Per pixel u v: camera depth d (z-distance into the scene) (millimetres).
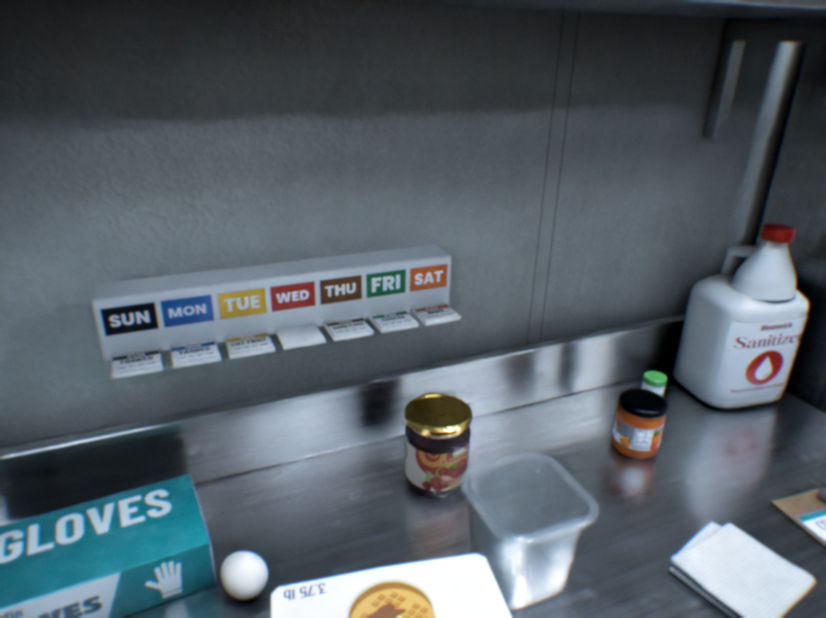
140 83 645
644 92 911
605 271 1018
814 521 763
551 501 789
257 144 716
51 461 710
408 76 758
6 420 720
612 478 833
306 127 731
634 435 858
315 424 839
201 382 802
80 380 737
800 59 1013
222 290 662
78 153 646
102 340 631
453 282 903
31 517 657
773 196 1054
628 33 861
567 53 835
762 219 1080
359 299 734
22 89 606
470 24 764
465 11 756
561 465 855
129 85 641
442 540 723
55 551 616
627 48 870
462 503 781
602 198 956
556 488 812
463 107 803
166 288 645
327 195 774
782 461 877
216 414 773
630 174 960
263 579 632
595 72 864
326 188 770
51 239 667
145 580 614
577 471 844
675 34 894
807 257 1015
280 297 691
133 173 675
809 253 1011
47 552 615
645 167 967
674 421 961
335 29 702
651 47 886
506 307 961
